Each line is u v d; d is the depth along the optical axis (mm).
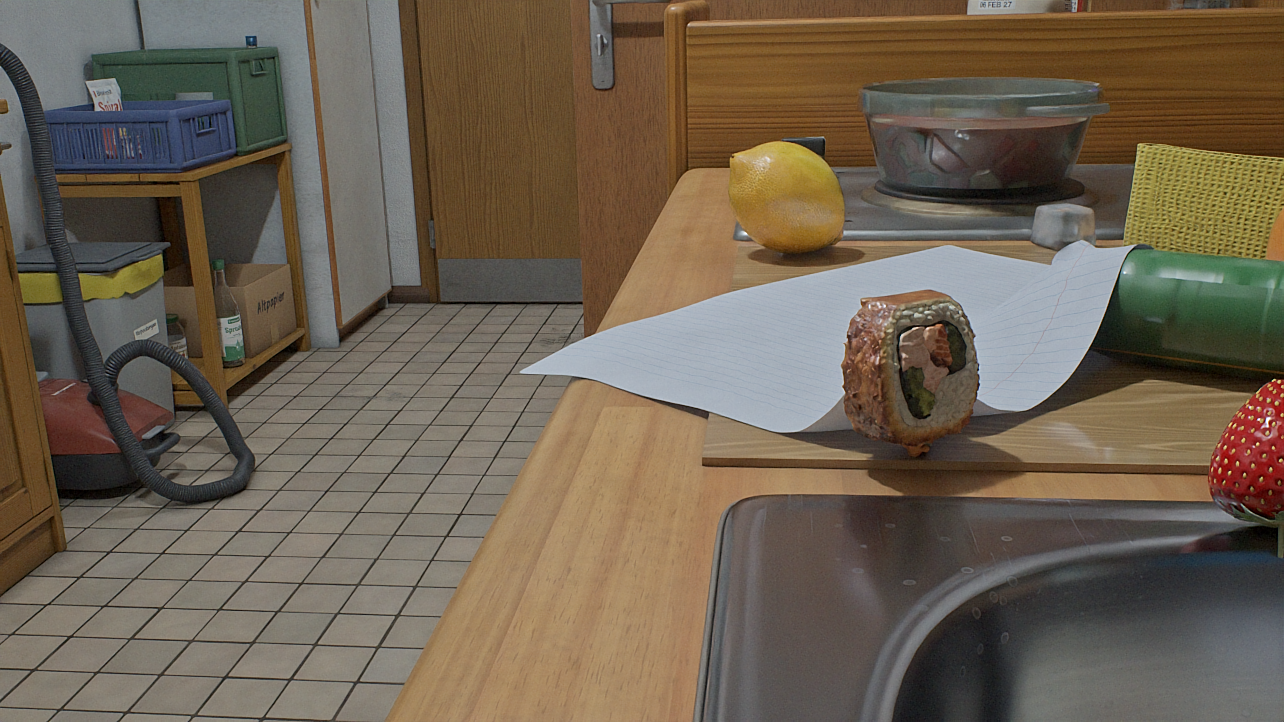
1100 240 740
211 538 2427
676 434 435
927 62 1050
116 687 1905
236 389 3358
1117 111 1045
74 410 2581
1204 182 613
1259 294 444
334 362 3585
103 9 3337
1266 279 446
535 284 4170
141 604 2166
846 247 724
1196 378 471
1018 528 348
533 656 291
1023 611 321
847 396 390
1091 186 913
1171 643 336
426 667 293
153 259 2931
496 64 3968
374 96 3991
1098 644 332
